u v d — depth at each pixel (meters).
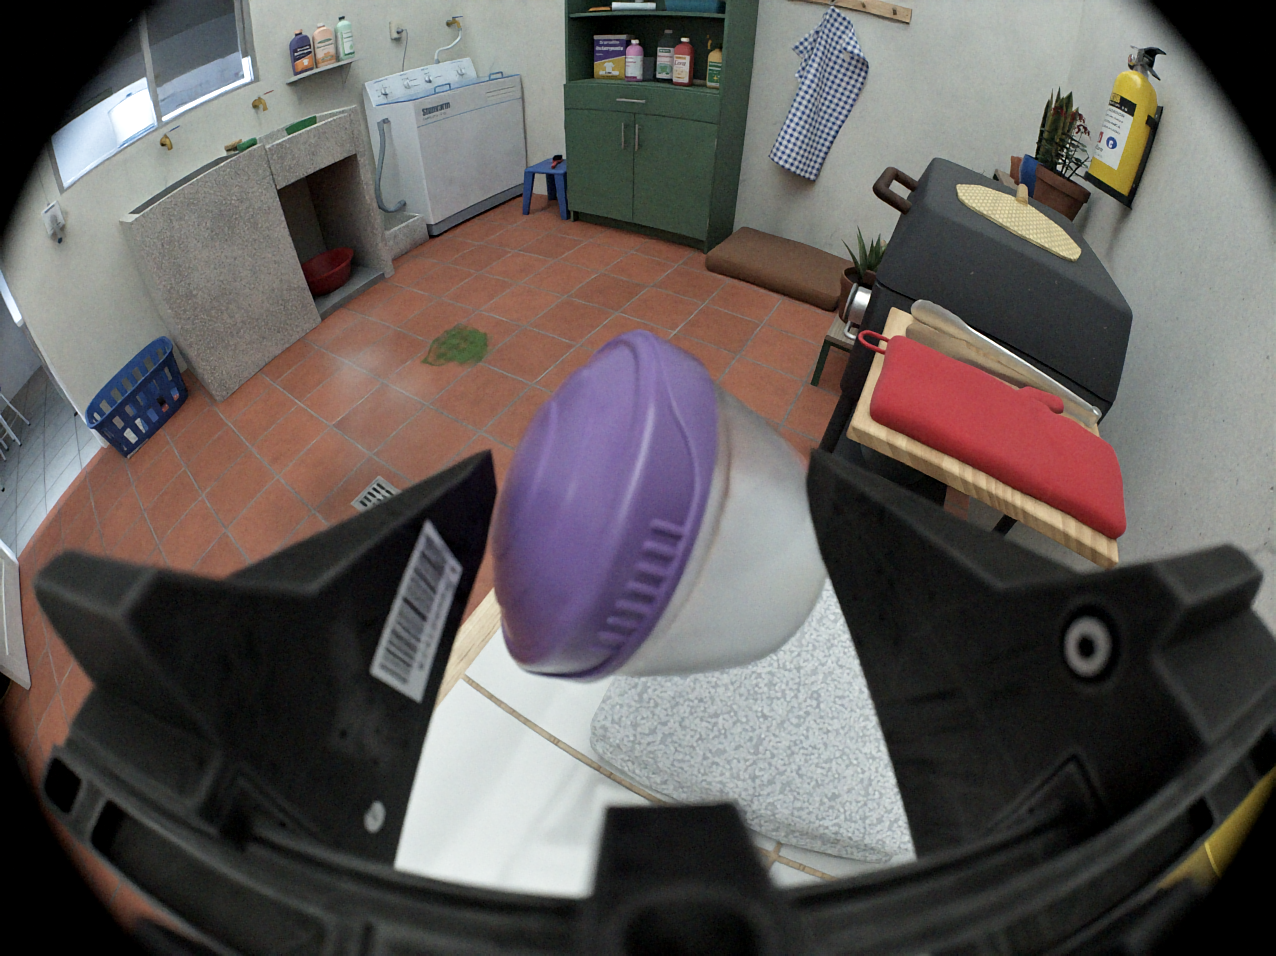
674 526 0.078
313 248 2.094
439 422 1.448
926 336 0.463
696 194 1.974
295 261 1.568
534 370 1.609
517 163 2.537
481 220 2.481
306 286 1.676
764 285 1.998
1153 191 0.488
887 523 0.071
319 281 1.838
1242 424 0.267
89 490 1.191
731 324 1.819
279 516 1.200
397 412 1.474
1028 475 0.344
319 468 1.319
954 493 1.341
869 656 0.077
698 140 1.776
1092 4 0.588
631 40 1.620
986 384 0.402
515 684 0.259
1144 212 0.533
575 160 2.115
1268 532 0.200
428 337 1.734
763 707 0.220
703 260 2.160
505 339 1.721
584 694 0.258
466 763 0.228
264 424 1.436
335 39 1.401
